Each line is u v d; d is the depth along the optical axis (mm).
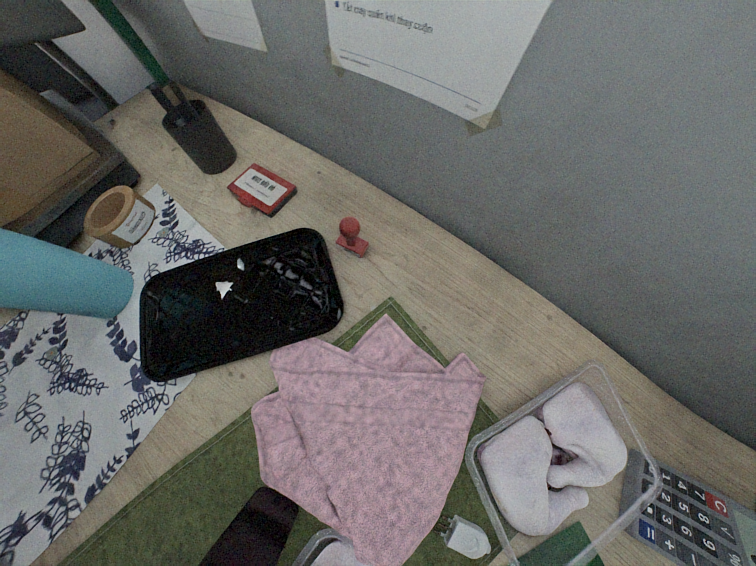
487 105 165
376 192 341
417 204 338
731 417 219
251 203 316
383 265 301
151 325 262
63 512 193
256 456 222
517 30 112
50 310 196
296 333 262
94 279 226
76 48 971
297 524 200
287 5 181
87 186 274
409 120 226
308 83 264
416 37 152
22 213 244
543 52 114
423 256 306
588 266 219
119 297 262
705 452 220
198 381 249
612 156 132
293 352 259
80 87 1885
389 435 211
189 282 284
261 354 262
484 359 263
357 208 331
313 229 298
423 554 191
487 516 203
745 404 196
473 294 289
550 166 171
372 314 275
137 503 197
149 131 405
